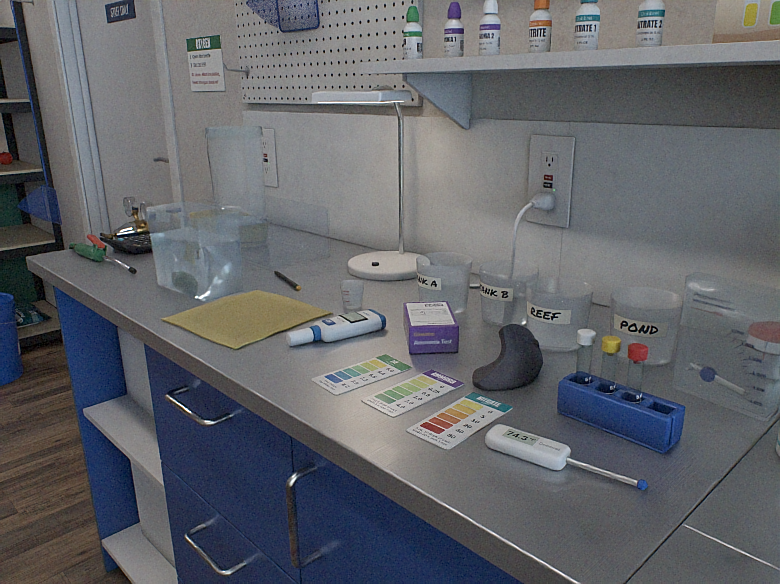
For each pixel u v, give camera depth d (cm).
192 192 209.8
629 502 58.0
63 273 132.5
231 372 85.5
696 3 88.7
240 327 100.6
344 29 138.1
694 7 89.0
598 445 67.1
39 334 323.6
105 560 174.6
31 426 252.6
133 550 168.3
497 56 90.2
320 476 77.6
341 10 137.5
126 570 161.4
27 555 182.7
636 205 100.6
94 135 279.7
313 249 149.1
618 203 102.7
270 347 93.5
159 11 196.5
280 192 171.4
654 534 53.8
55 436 245.1
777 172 85.4
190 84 195.0
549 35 91.6
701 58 71.1
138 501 169.7
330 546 79.6
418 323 90.6
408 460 64.9
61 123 286.1
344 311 107.9
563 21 103.4
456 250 130.2
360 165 145.7
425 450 66.6
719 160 90.3
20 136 336.2
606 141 101.8
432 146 128.6
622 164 100.7
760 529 54.2
